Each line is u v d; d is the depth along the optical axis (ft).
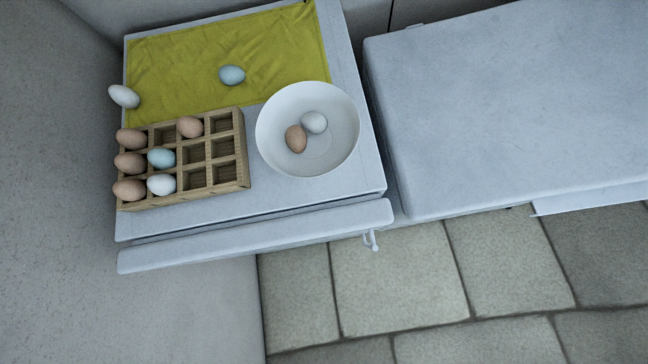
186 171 1.467
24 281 1.288
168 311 2.100
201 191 1.399
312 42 1.726
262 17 1.830
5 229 1.257
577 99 1.605
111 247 1.722
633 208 3.787
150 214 1.521
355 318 3.764
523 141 1.570
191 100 1.703
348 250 4.031
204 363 2.417
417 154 1.617
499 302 3.630
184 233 1.522
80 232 1.555
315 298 3.890
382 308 3.762
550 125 1.579
